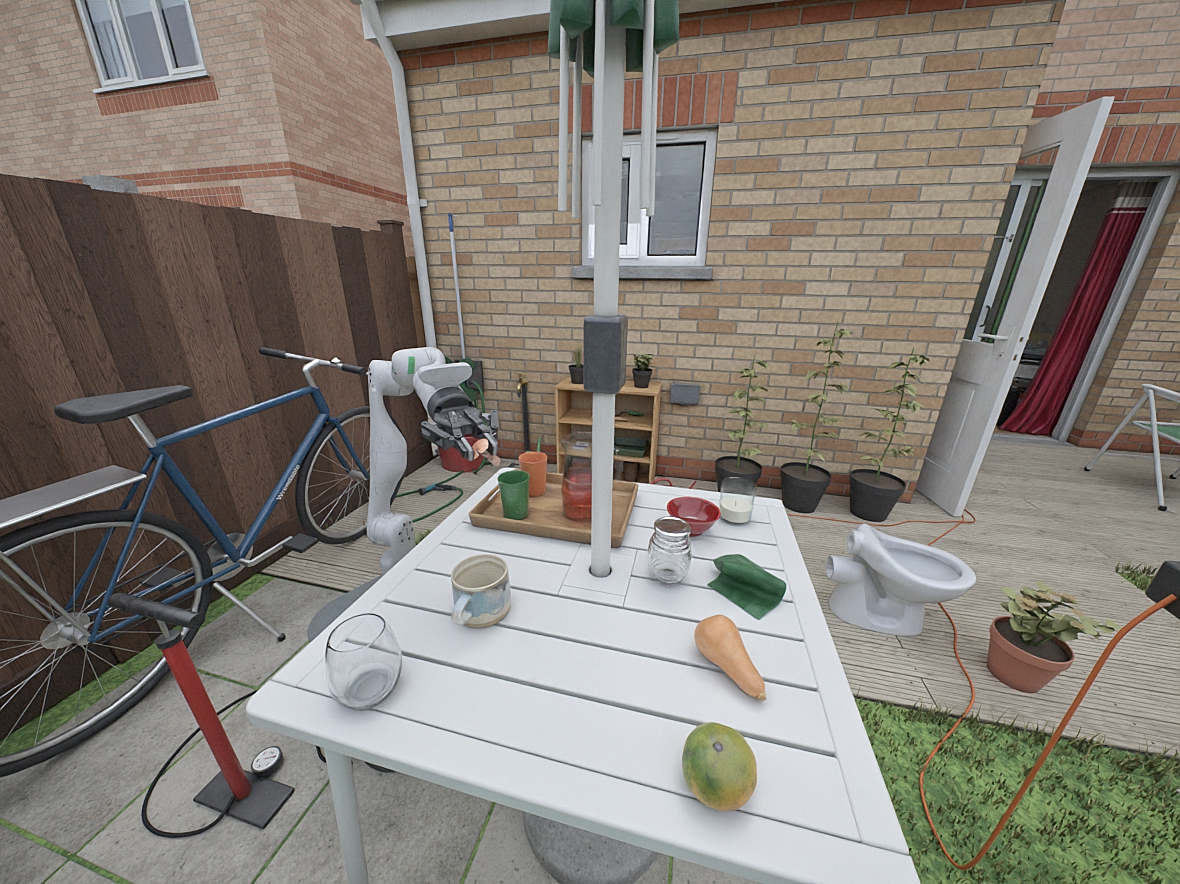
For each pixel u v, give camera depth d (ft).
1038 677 4.262
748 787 1.381
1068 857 3.120
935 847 3.186
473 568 2.361
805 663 2.011
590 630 2.193
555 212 8.046
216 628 5.130
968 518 7.808
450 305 9.232
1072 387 11.885
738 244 7.495
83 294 4.102
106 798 3.405
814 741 1.663
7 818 3.250
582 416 8.719
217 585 4.643
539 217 8.145
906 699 4.348
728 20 6.455
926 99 6.225
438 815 3.352
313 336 6.698
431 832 3.245
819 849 1.335
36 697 4.015
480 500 3.484
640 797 1.472
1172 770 3.525
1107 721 4.114
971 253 6.736
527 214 8.179
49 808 3.325
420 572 2.615
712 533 3.065
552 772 1.545
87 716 4.052
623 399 8.924
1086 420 11.244
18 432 3.731
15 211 3.645
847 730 1.701
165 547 5.005
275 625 5.194
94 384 4.263
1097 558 6.658
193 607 4.568
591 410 9.139
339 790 2.095
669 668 1.979
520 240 8.395
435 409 2.318
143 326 4.614
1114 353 10.637
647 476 9.267
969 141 6.272
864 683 4.525
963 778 3.645
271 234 5.878
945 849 3.124
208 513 4.492
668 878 3.015
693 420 8.820
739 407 8.507
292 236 6.183
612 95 1.723
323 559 6.447
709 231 7.533
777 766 1.574
